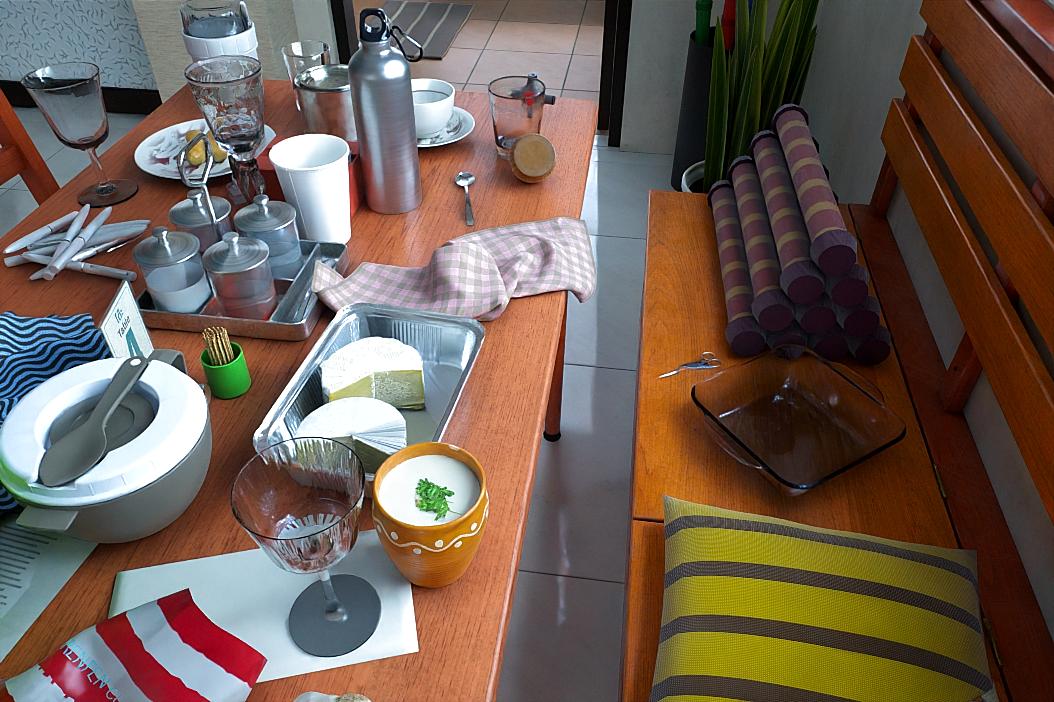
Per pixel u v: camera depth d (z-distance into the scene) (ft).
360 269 2.993
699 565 2.942
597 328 6.731
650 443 3.789
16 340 2.577
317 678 1.804
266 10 8.079
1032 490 3.285
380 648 1.858
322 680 1.800
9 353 2.533
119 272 2.943
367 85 2.997
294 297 2.852
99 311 2.834
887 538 3.380
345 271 3.035
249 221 2.796
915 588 2.813
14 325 2.591
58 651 1.640
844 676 2.546
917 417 3.961
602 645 4.527
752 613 2.736
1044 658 2.970
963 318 3.710
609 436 5.774
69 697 1.610
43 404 1.978
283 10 8.460
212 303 2.769
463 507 1.854
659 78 8.646
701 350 4.316
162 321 2.721
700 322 4.504
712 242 5.143
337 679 1.802
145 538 2.092
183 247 2.665
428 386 2.547
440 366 2.618
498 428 2.408
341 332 2.546
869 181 5.895
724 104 6.484
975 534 3.399
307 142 3.092
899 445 3.791
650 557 3.298
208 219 2.813
